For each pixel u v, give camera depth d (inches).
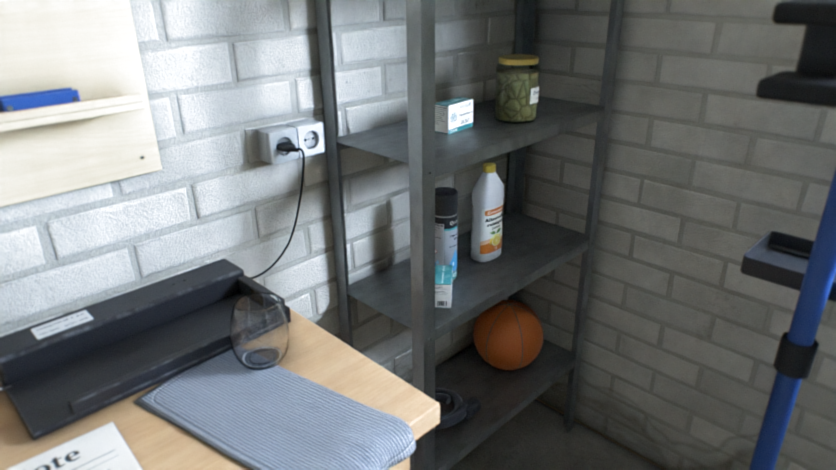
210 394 33.98
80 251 40.10
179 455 29.85
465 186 68.01
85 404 31.90
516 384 70.18
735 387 63.57
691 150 59.46
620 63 61.99
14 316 38.34
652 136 61.94
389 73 55.10
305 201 52.38
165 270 45.01
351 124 53.61
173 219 44.18
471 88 64.04
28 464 29.26
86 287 41.05
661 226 64.11
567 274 75.08
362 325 62.42
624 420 75.50
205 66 42.61
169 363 34.81
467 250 65.55
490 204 60.28
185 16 40.62
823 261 35.59
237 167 46.87
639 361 71.37
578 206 70.87
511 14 65.41
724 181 58.11
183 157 43.40
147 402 33.37
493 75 66.18
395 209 60.87
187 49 41.37
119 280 42.55
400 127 55.40
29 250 37.95
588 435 78.78
